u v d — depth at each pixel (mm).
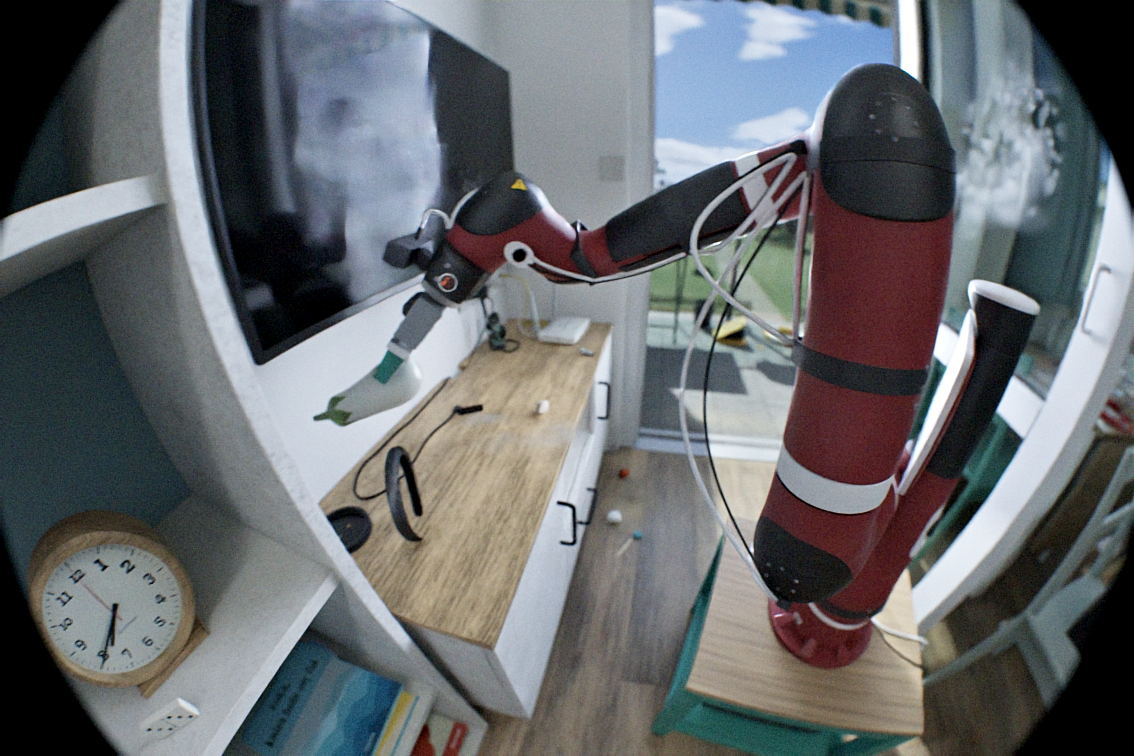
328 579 270
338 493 593
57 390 173
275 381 480
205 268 156
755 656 483
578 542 1007
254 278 332
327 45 333
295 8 265
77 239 99
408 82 507
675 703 507
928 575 601
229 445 224
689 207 386
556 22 872
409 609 412
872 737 336
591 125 1020
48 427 162
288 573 267
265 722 322
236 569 260
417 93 537
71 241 95
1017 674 453
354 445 664
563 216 1184
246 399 193
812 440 253
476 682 508
